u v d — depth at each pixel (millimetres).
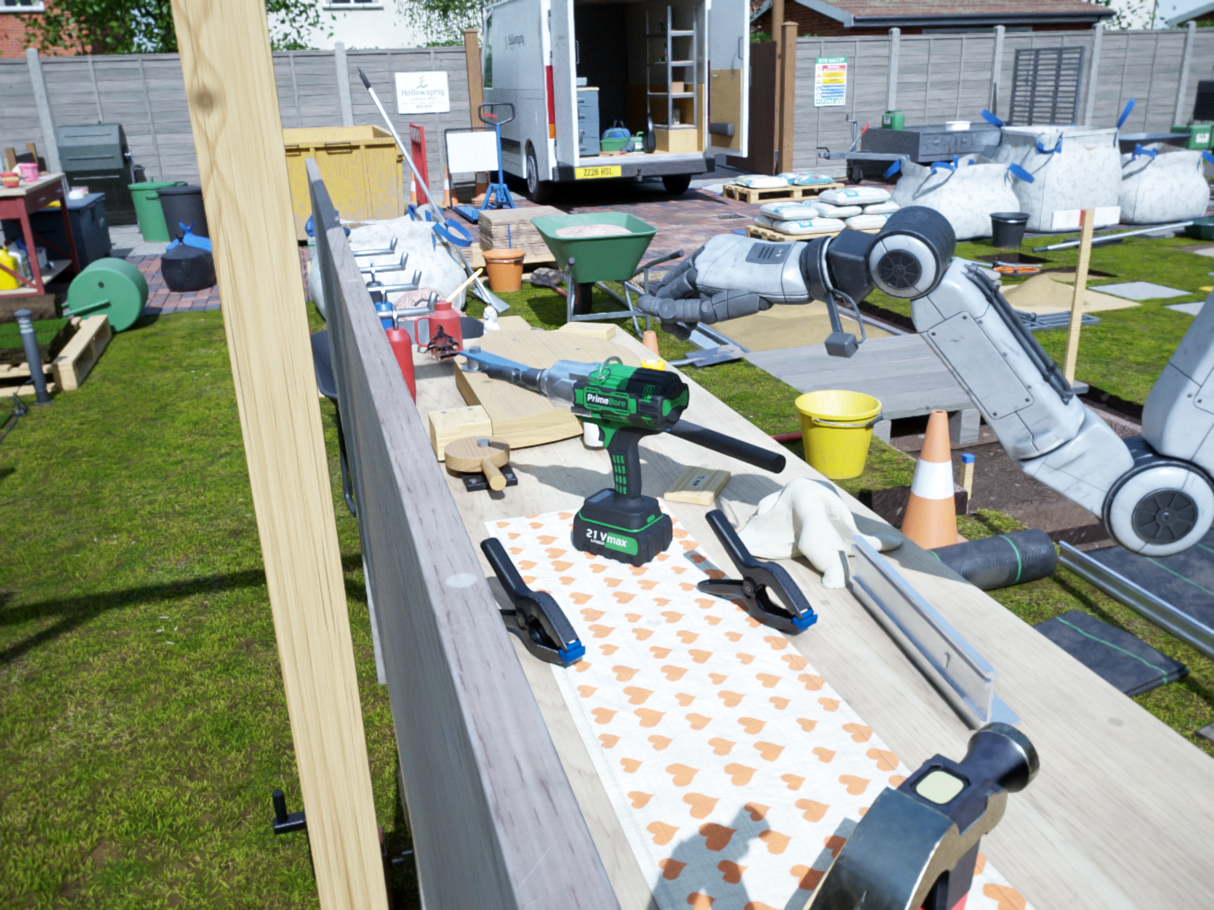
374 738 2402
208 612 3001
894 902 368
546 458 1686
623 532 1297
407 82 12038
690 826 853
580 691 1045
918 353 5425
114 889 1973
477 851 279
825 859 813
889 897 370
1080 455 968
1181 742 940
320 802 1066
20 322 4907
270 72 832
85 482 4026
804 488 1296
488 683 280
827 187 12229
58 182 7710
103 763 2345
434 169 12467
